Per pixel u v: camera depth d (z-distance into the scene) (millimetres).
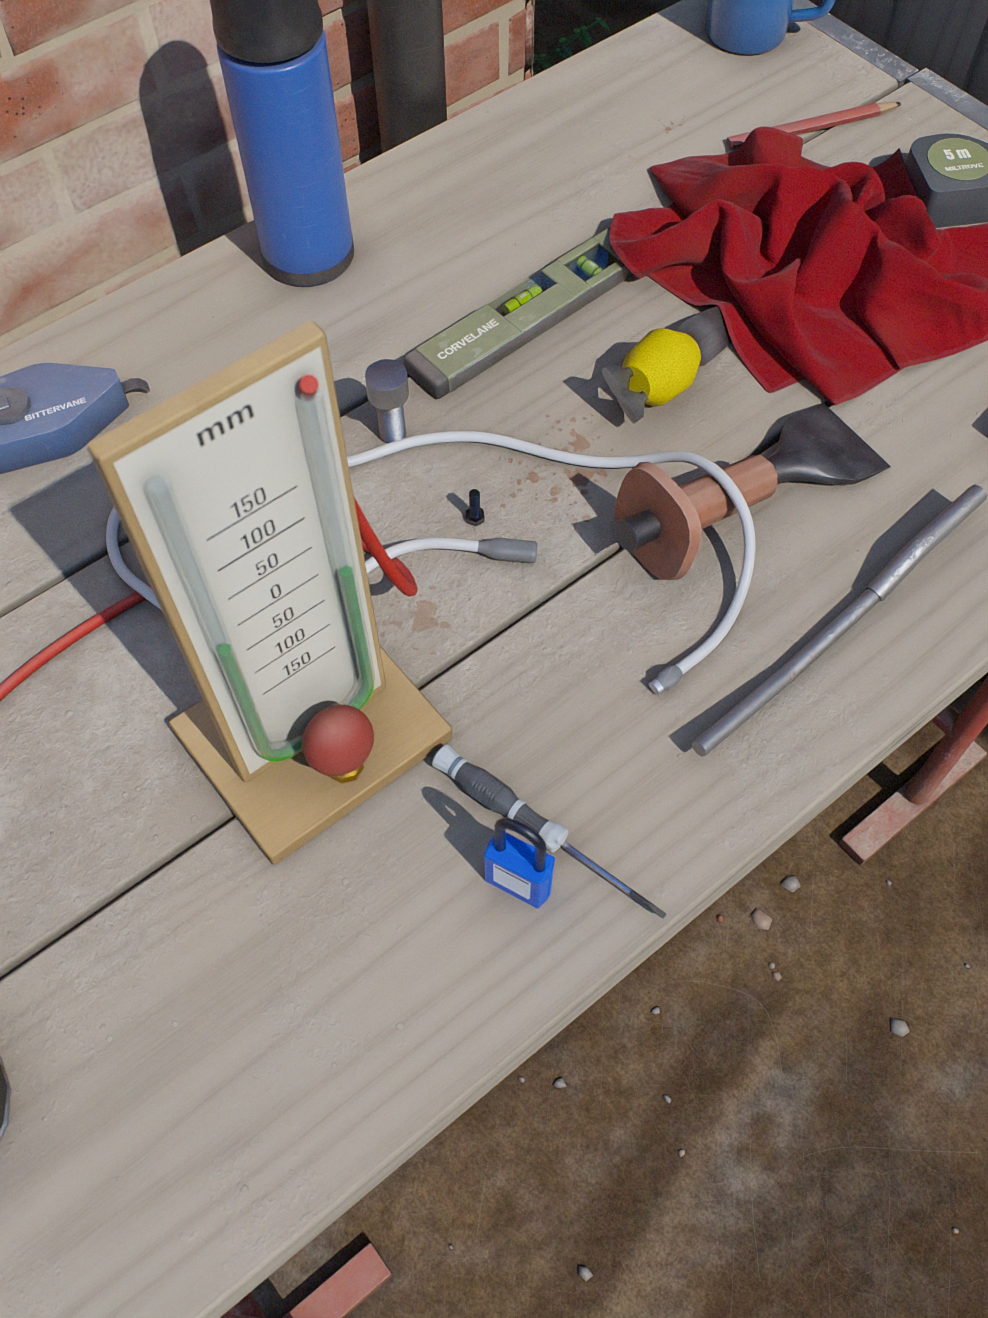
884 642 811
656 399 893
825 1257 1305
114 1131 658
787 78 1115
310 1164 649
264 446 530
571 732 778
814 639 800
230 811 755
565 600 829
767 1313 1279
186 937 712
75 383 891
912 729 794
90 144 993
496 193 1038
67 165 993
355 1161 650
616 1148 1361
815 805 755
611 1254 1308
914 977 1456
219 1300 619
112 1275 623
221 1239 631
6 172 966
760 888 1513
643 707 787
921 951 1472
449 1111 665
